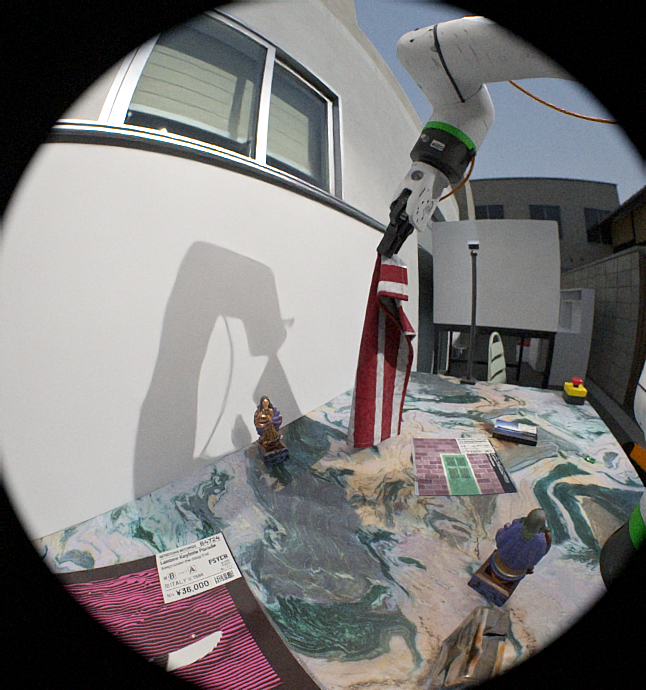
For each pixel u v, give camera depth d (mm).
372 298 430
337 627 155
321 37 564
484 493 327
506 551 155
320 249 657
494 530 252
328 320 721
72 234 198
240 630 137
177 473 373
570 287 3593
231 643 120
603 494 227
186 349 386
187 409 394
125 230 267
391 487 379
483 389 782
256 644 125
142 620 110
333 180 850
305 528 298
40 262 165
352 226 777
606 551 126
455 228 1790
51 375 197
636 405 201
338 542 273
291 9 384
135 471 305
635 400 208
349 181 883
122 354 293
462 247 1797
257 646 123
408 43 158
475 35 104
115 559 175
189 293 379
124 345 294
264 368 542
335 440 539
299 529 296
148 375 331
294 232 568
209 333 422
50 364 196
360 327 881
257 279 499
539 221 1390
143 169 260
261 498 355
